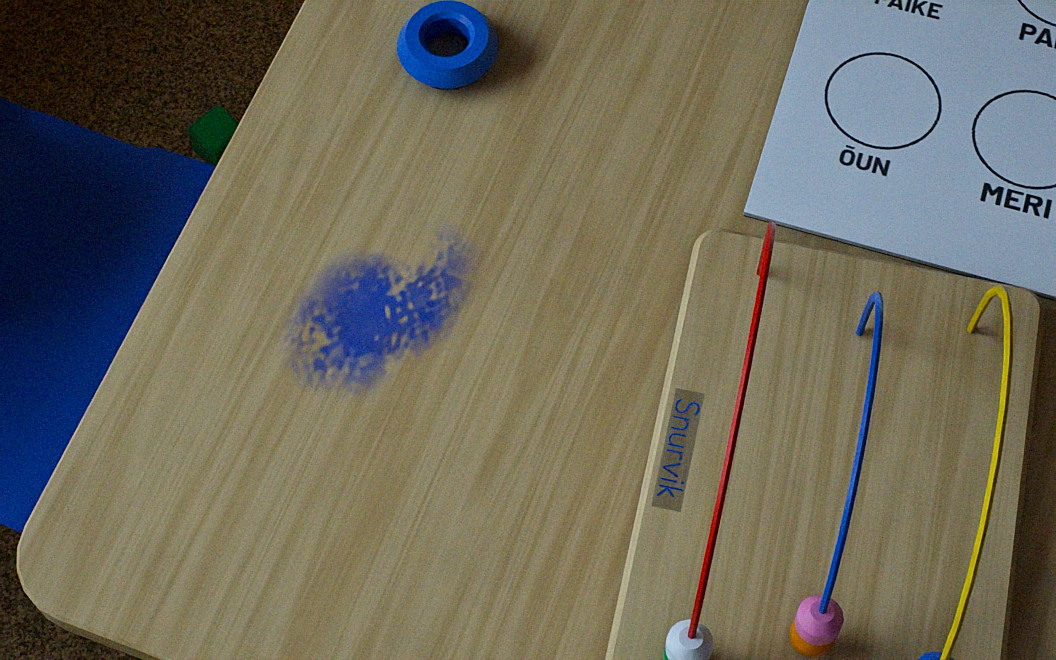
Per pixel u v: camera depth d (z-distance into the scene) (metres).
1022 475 0.938
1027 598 0.924
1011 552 0.918
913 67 1.063
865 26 1.076
